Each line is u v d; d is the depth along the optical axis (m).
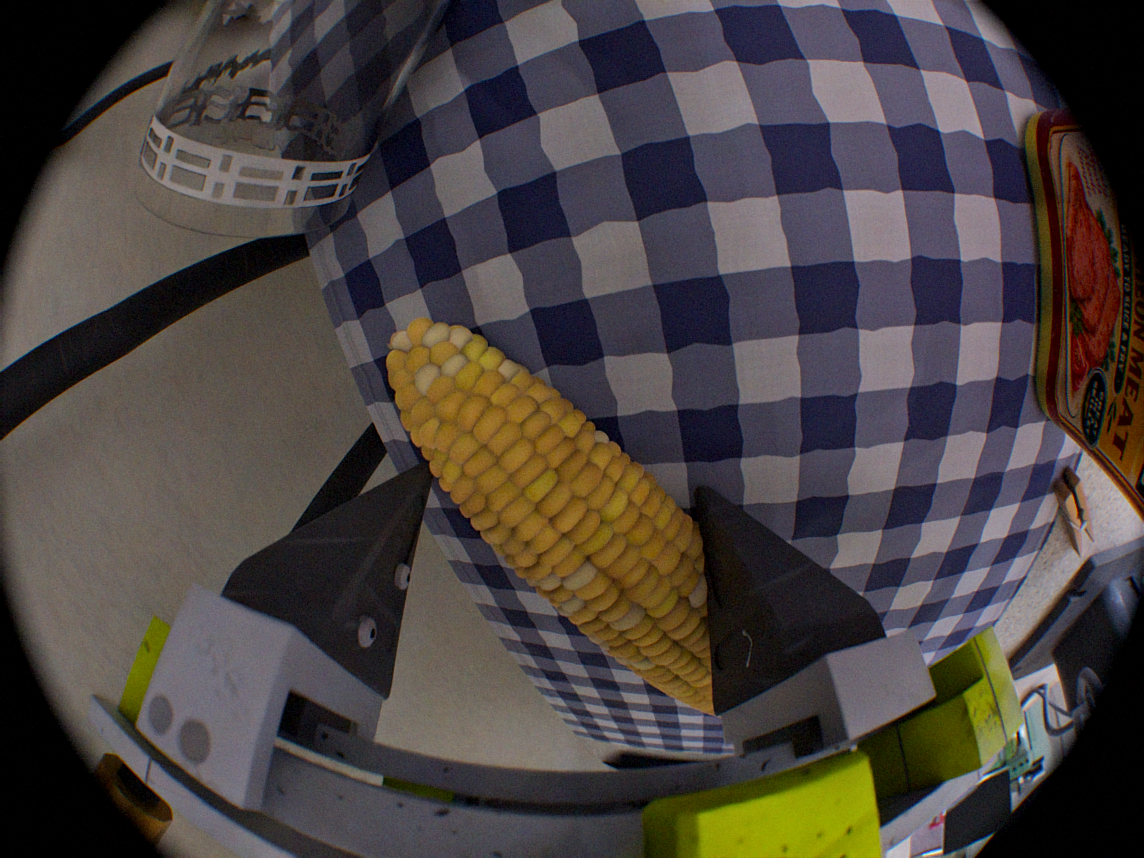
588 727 0.257
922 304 0.064
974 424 0.069
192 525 0.110
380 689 0.058
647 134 0.069
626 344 0.097
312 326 0.185
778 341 0.082
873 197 0.057
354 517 0.071
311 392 0.185
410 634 0.229
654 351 0.095
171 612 0.088
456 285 0.103
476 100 0.073
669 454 0.108
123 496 0.078
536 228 0.088
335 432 0.199
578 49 0.060
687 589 0.084
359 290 0.115
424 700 0.224
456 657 0.266
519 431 0.080
